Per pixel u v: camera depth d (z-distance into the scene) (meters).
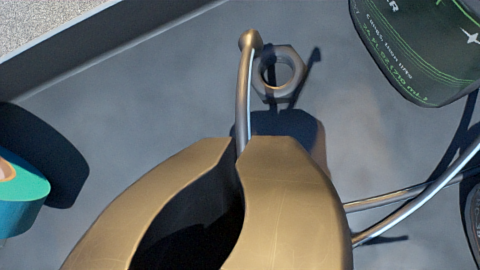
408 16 0.171
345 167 0.245
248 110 0.145
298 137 0.254
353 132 0.248
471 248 0.225
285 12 0.269
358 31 0.250
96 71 0.287
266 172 0.109
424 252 0.230
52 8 1.270
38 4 1.283
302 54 0.262
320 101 0.255
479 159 0.232
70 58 0.275
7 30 1.290
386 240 0.234
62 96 0.289
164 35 0.282
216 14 0.278
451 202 0.231
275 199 0.096
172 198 0.103
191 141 0.266
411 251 0.231
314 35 0.263
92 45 0.271
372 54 0.246
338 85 0.254
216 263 0.128
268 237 0.084
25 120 0.292
